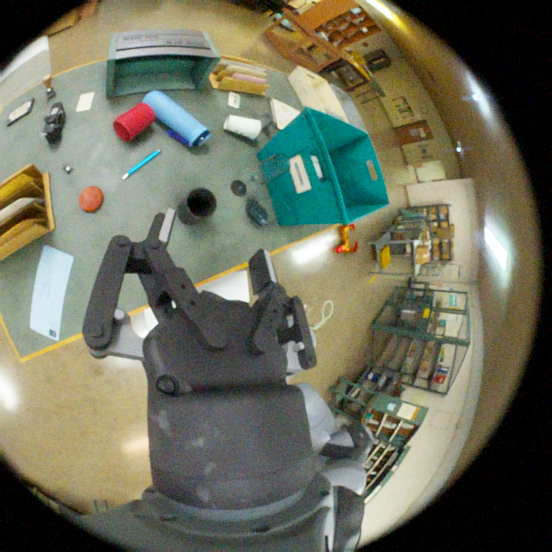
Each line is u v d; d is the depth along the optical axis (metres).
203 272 0.552
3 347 0.535
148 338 0.071
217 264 0.573
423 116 3.793
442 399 1.399
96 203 0.384
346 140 0.632
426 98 2.978
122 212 0.433
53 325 0.332
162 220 0.122
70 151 0.330
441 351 2.079
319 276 2.037
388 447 1.280
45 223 0.313
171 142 0.481
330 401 2.484
